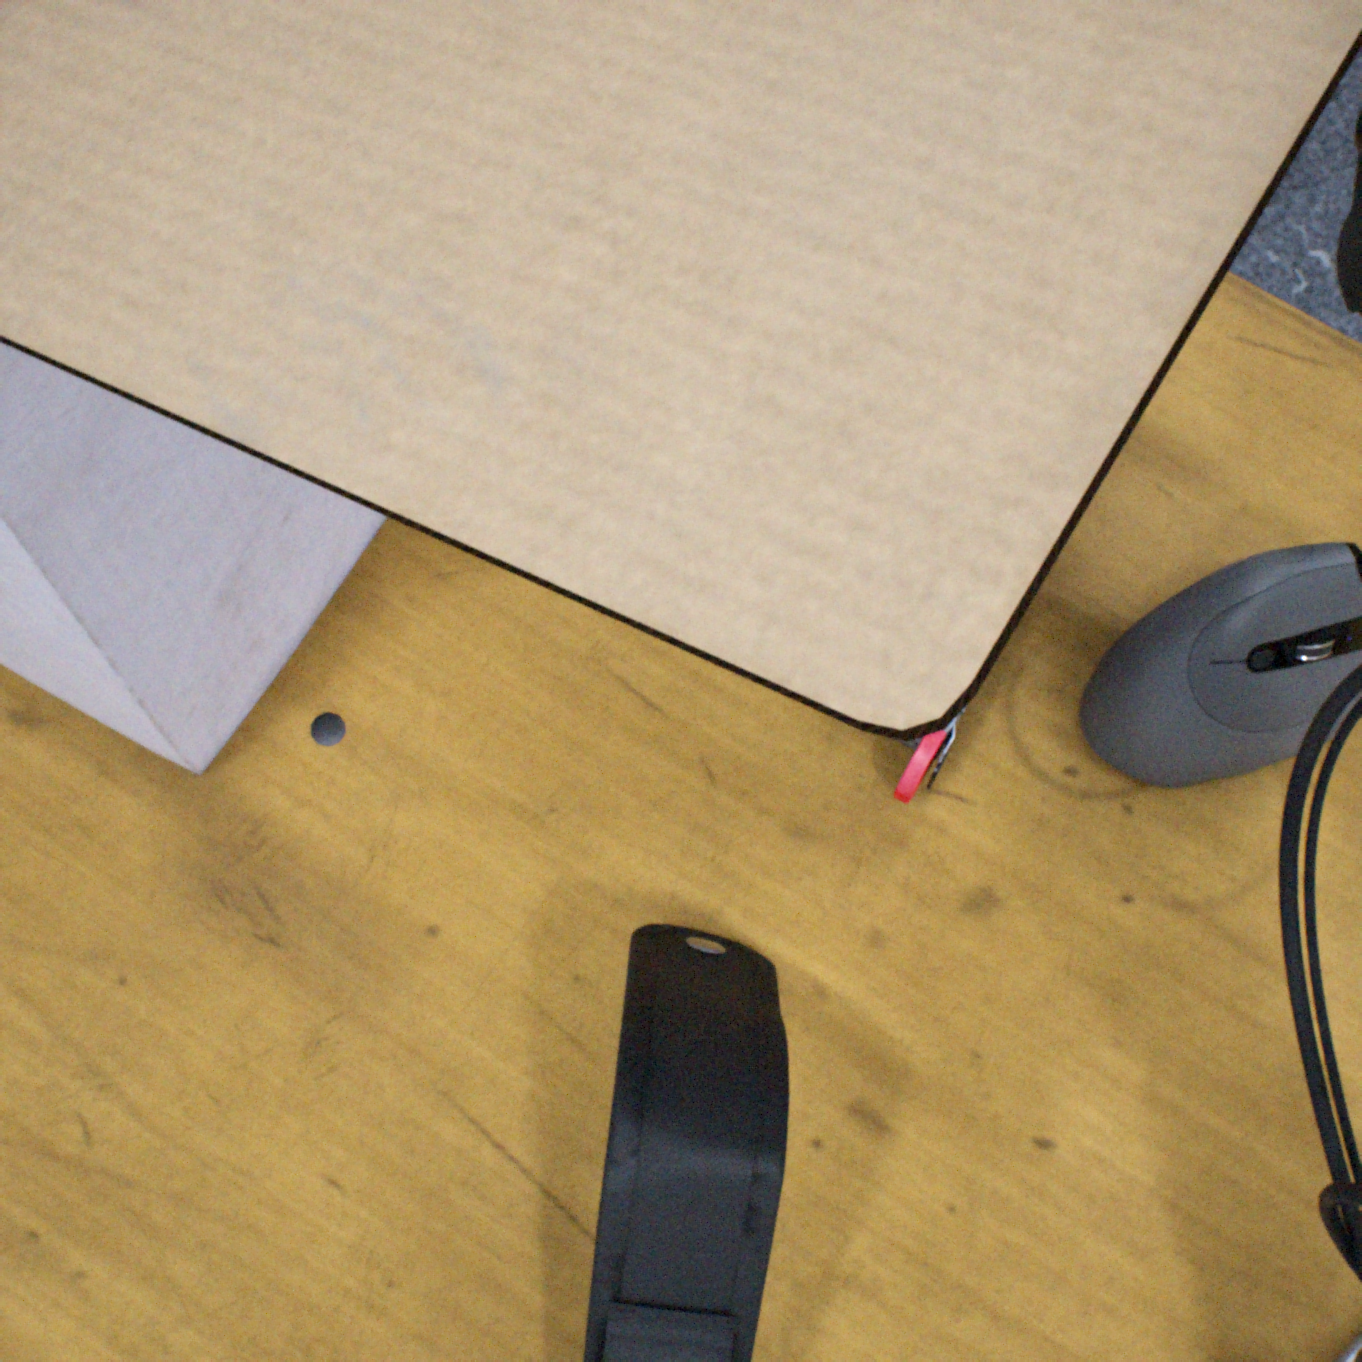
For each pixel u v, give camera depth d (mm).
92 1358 793
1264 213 1778
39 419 582
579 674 868
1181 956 839
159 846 846
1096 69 378
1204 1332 800
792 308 374
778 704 865
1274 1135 820
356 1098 820
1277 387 905
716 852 848
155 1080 821
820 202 382
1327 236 1773
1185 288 355
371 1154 815
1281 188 1784
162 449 659
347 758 857
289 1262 803
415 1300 800
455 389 386
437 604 875
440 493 377
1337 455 897
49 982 831
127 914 839
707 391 371
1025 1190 813
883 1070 825
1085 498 345
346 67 427
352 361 395
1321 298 1757
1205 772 842
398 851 847
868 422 360
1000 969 836
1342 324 1751
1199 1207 812
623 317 383
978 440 353
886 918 841
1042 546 341
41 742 857
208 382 402
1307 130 364
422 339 393
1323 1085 650
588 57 411
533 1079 823
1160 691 819
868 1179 814
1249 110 366
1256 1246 809
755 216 384
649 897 843
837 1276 804
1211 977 836
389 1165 814
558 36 416
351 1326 797
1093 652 872
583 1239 807
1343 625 832
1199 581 821
